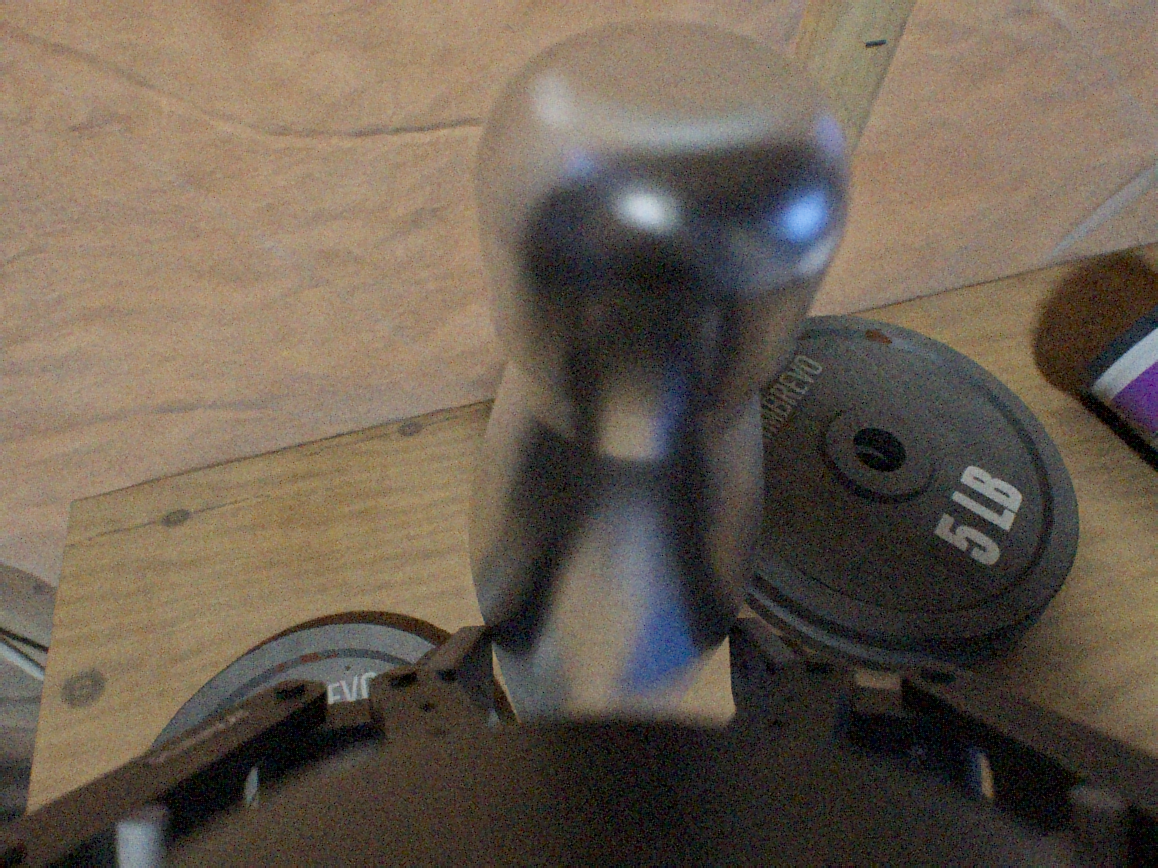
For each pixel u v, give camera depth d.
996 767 0.081
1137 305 0.433
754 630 0.137
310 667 0.268
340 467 0.338
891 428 0.321
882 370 0.349
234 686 0.258
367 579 0.302
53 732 0.258
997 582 0.277
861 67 0.302
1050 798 0.072
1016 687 0.279
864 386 0.342
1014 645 0.291
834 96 0.311
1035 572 0.276
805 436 0.321
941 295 0.432
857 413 0.326
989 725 0.082
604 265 0.057
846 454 0.311
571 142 0.056
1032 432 0.322
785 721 0.075
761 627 0.140
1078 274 0.451
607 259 0.057
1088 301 0.434
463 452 0.346
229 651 0.280
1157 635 0.295
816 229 0.059
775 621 0.286
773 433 0.322
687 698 0.274
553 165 0.056
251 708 0.098
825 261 0.064
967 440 0.323
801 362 0.351
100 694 0.267
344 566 0.305
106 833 0.065
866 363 0.352
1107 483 0.345
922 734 0.097
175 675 0.273
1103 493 0.341
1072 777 0.069
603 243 0.056
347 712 0.108
